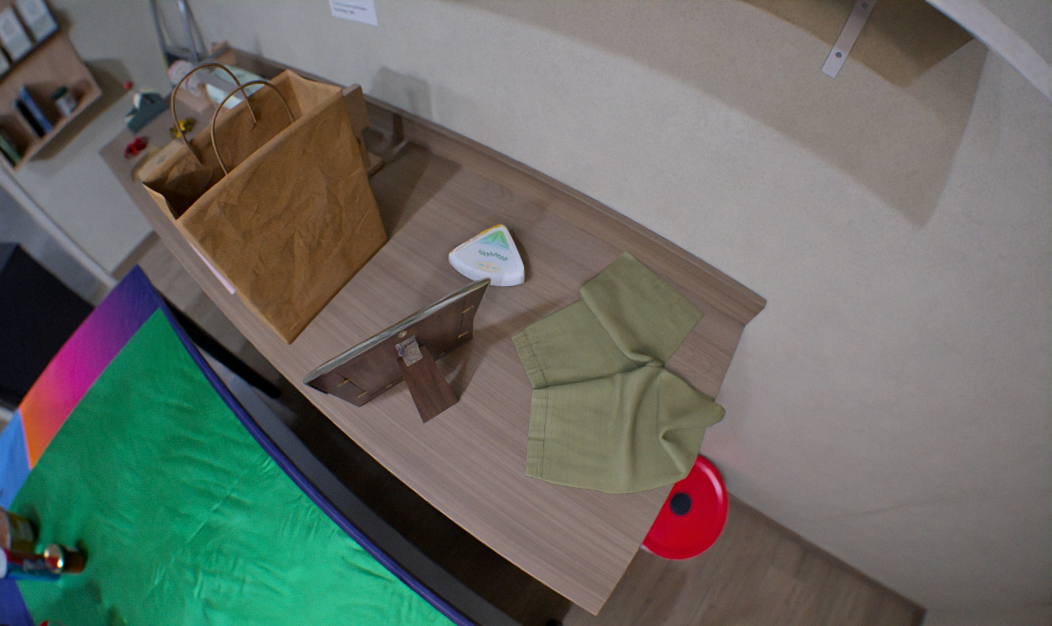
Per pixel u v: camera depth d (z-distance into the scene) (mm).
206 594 486
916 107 293
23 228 1918
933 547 744
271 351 634
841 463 796
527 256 739
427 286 703
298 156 469
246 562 523
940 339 439
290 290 582
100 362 661
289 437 1198
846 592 1147
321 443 1418
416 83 752
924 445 579
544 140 686
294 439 1196
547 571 499
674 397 606
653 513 538
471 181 825
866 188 398
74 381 633
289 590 510
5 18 614
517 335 662
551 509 540
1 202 2083
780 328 658
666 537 1082
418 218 774
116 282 1709
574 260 739
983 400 427
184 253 726
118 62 1187
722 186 542
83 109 1068
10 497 481
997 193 272
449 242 749
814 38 322
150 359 674
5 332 1018
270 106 509
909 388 534
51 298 1280
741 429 971
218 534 538
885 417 613
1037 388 334
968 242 333
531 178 749
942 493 611
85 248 1467
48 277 1253
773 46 359
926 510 681
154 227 760
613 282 715
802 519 1121
